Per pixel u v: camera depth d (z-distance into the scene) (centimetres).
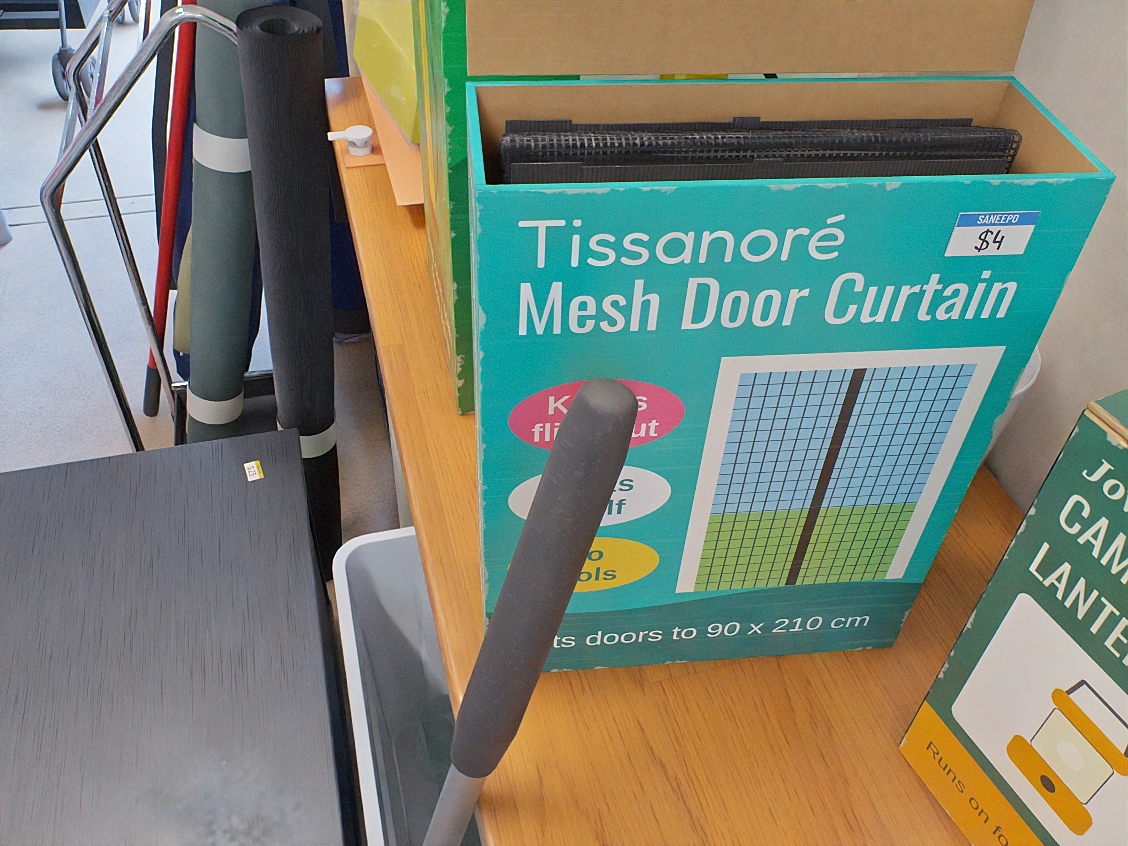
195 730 100.7
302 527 120.9
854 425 44.4
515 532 47.0
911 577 53.1
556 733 53.0
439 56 54.4
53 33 332.2
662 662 56.3
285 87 102.6
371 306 80.3
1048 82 59.7
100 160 156.7
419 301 80.8
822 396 42.9
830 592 53.3
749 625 54.6
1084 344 60.1
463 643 56.9
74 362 209.7
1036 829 44.6
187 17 112.1
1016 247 38.2
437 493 65.4
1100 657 38.4
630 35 40.0
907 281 39.0
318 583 141.1
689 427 43.3
